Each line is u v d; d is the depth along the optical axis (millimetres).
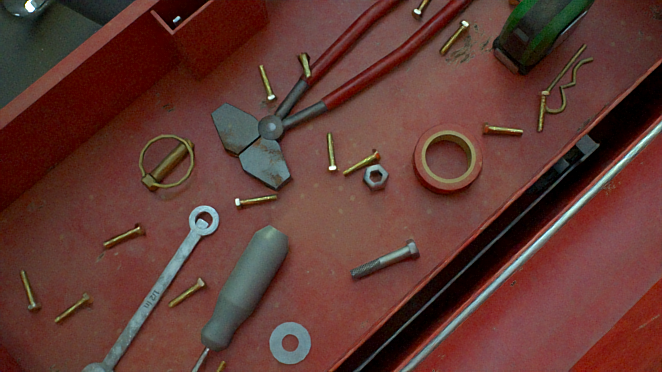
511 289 479
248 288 559
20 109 509
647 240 485
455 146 609
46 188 603
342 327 580
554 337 471
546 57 624
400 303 484
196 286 579
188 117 615
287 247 572
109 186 603
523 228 642
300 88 608
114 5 1273
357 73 622
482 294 480
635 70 622
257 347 577
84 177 605
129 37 535
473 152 589
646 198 491
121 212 599
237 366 574
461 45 627
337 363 476
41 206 600
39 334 580
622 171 494
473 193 601
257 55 626
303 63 610
